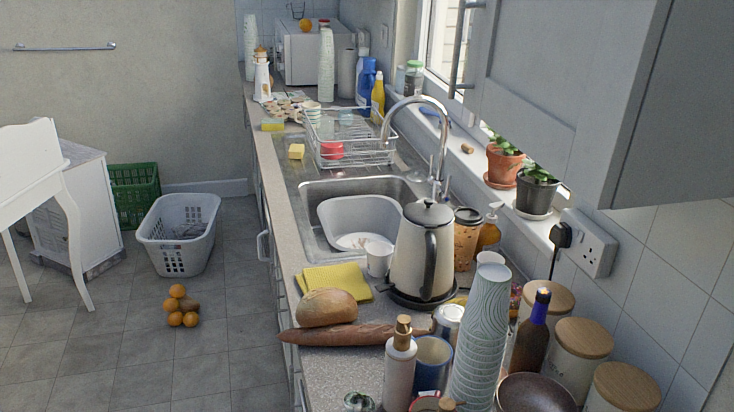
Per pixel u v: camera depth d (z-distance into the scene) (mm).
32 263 2842
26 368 2207
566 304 1076
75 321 2465
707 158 622
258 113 2403
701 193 648
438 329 1073
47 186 2133
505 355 1132
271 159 1968
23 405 2046
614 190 610
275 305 1764
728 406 842
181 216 3090
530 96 744
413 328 1142
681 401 924
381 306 1257
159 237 2917
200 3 2991
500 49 812
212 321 2503
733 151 628
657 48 537
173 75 3137
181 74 3146
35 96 3001
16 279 2718
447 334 1065
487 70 846
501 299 816
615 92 572
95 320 2477
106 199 2728
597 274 1060
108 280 2741
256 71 2488
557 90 683
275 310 1774
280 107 2432
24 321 2451
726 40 549
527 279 1372
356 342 1118
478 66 869
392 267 1278
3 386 2122
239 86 3267
